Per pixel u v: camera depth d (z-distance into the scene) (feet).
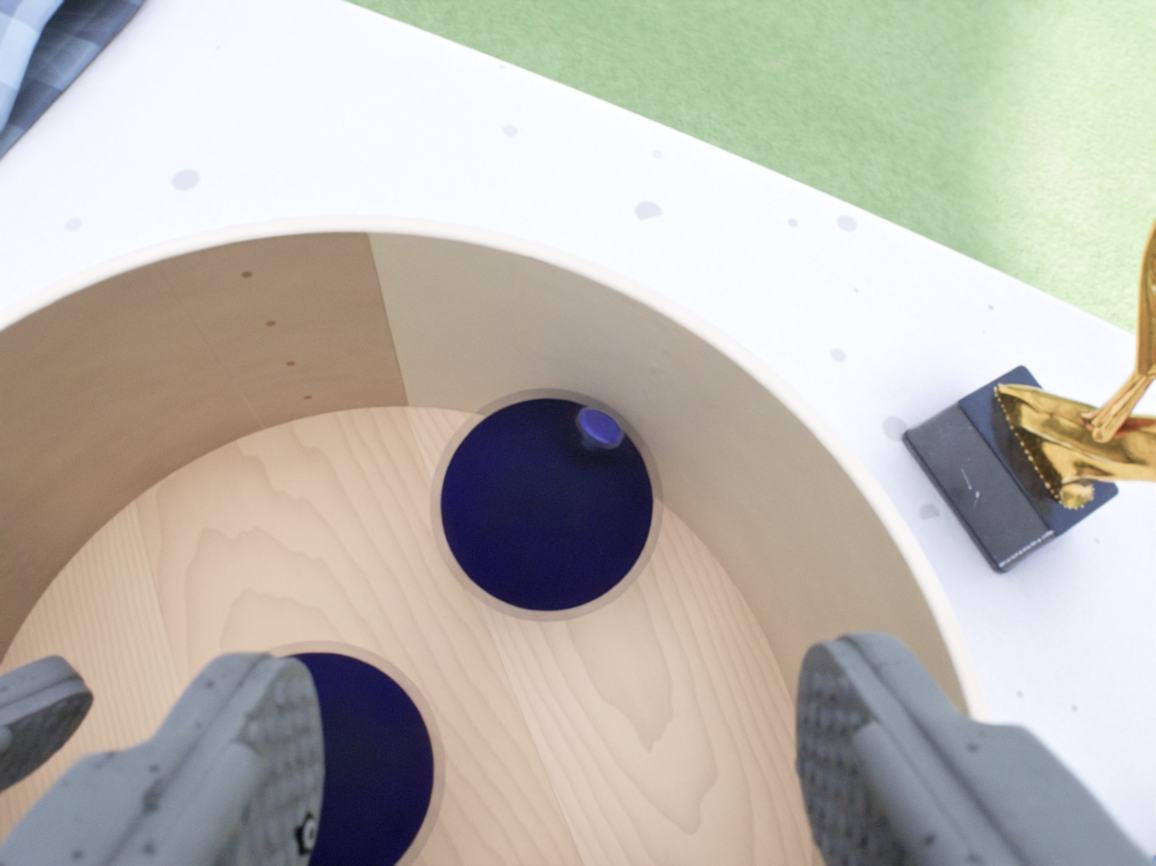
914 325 0.988
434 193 1.004
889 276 1.016
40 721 0.442
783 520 0.639
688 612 0.782
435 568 0.777
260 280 0.604
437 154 1.030
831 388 0.940
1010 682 0.815
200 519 0.775
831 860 0.297
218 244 0.554
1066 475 0.763
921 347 0.976
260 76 1.062
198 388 0.702
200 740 0.247
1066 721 0.803
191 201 0.969
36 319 0.528
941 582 0.854
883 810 0.224
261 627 0.739
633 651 0.762
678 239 1.008
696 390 0.615
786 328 0.968
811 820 0.323
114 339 0.591
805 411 0.540
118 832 0.198
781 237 1.025
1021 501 0.794
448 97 1.072
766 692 0.756
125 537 0.760
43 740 0.462
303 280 0.616
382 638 0.746
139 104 1.026
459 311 0.663
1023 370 0.846
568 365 0.696
